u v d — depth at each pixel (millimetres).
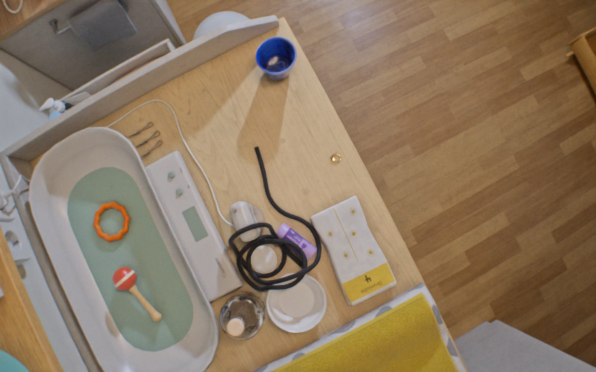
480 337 1672
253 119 955
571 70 1901
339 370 831
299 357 843
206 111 956
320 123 955
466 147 1864
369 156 1858
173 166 905
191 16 1911
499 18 1920
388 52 1900
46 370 422
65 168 881
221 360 909
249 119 955
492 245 1827
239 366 908
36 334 426
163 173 904
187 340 861
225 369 907
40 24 1057
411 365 869
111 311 868
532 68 1900
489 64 1899
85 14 1062
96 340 821
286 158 948
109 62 1438
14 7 1001
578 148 1868
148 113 955
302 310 914
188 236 892
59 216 876
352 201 911
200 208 898
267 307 875
